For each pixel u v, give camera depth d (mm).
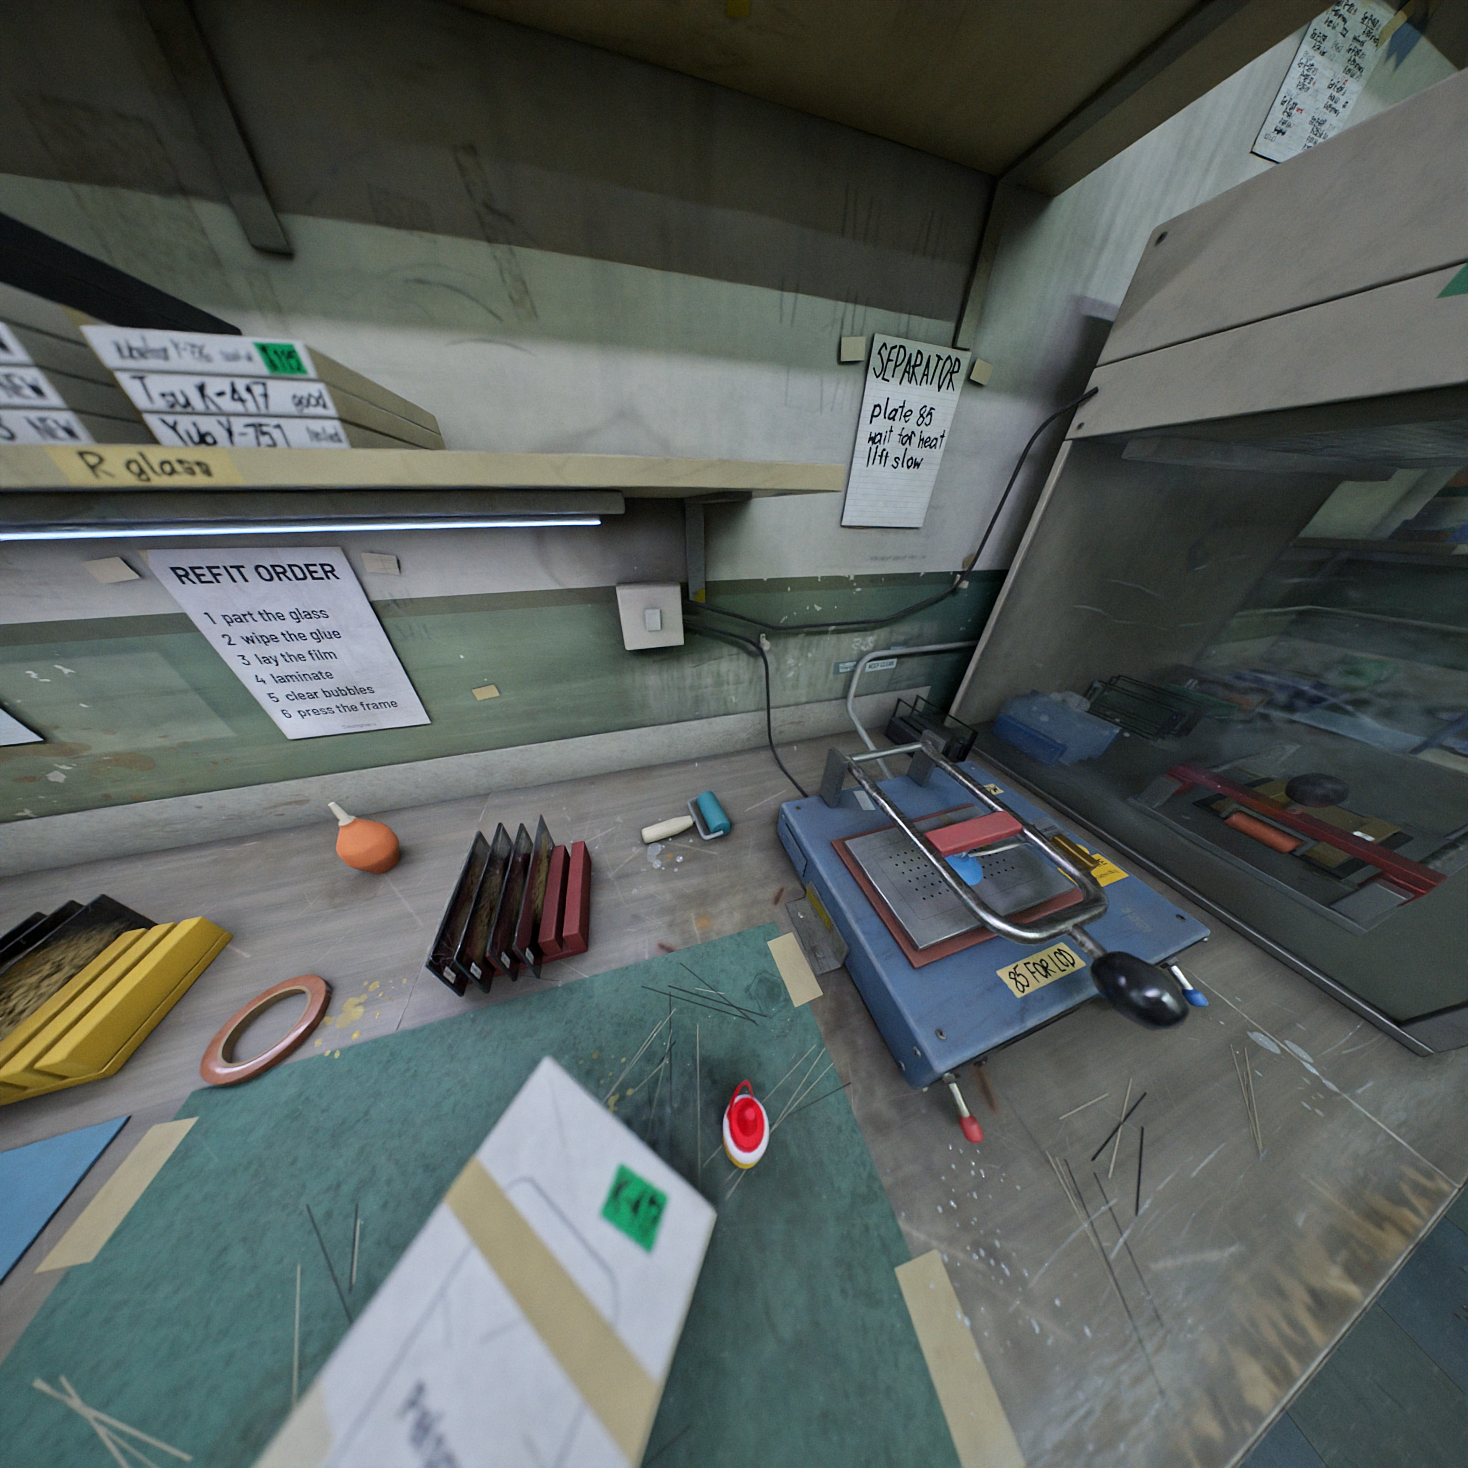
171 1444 162
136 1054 286
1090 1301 197
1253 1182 232
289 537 344
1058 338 444
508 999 326
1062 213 376
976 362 429
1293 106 377
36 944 283
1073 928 257
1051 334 439
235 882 425
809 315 366
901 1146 249
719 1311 195
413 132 246
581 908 365
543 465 212
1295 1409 495
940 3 224
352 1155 242
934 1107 266
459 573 402
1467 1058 284
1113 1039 300
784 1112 264
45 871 433
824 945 368
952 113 288
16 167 212
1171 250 348
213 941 351
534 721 528
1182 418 361
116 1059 276
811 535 495
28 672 339
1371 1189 228
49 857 428
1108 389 411
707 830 505
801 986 337
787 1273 206
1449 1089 269
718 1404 173
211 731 413
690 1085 277
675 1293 104
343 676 419
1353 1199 225
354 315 283
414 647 429
